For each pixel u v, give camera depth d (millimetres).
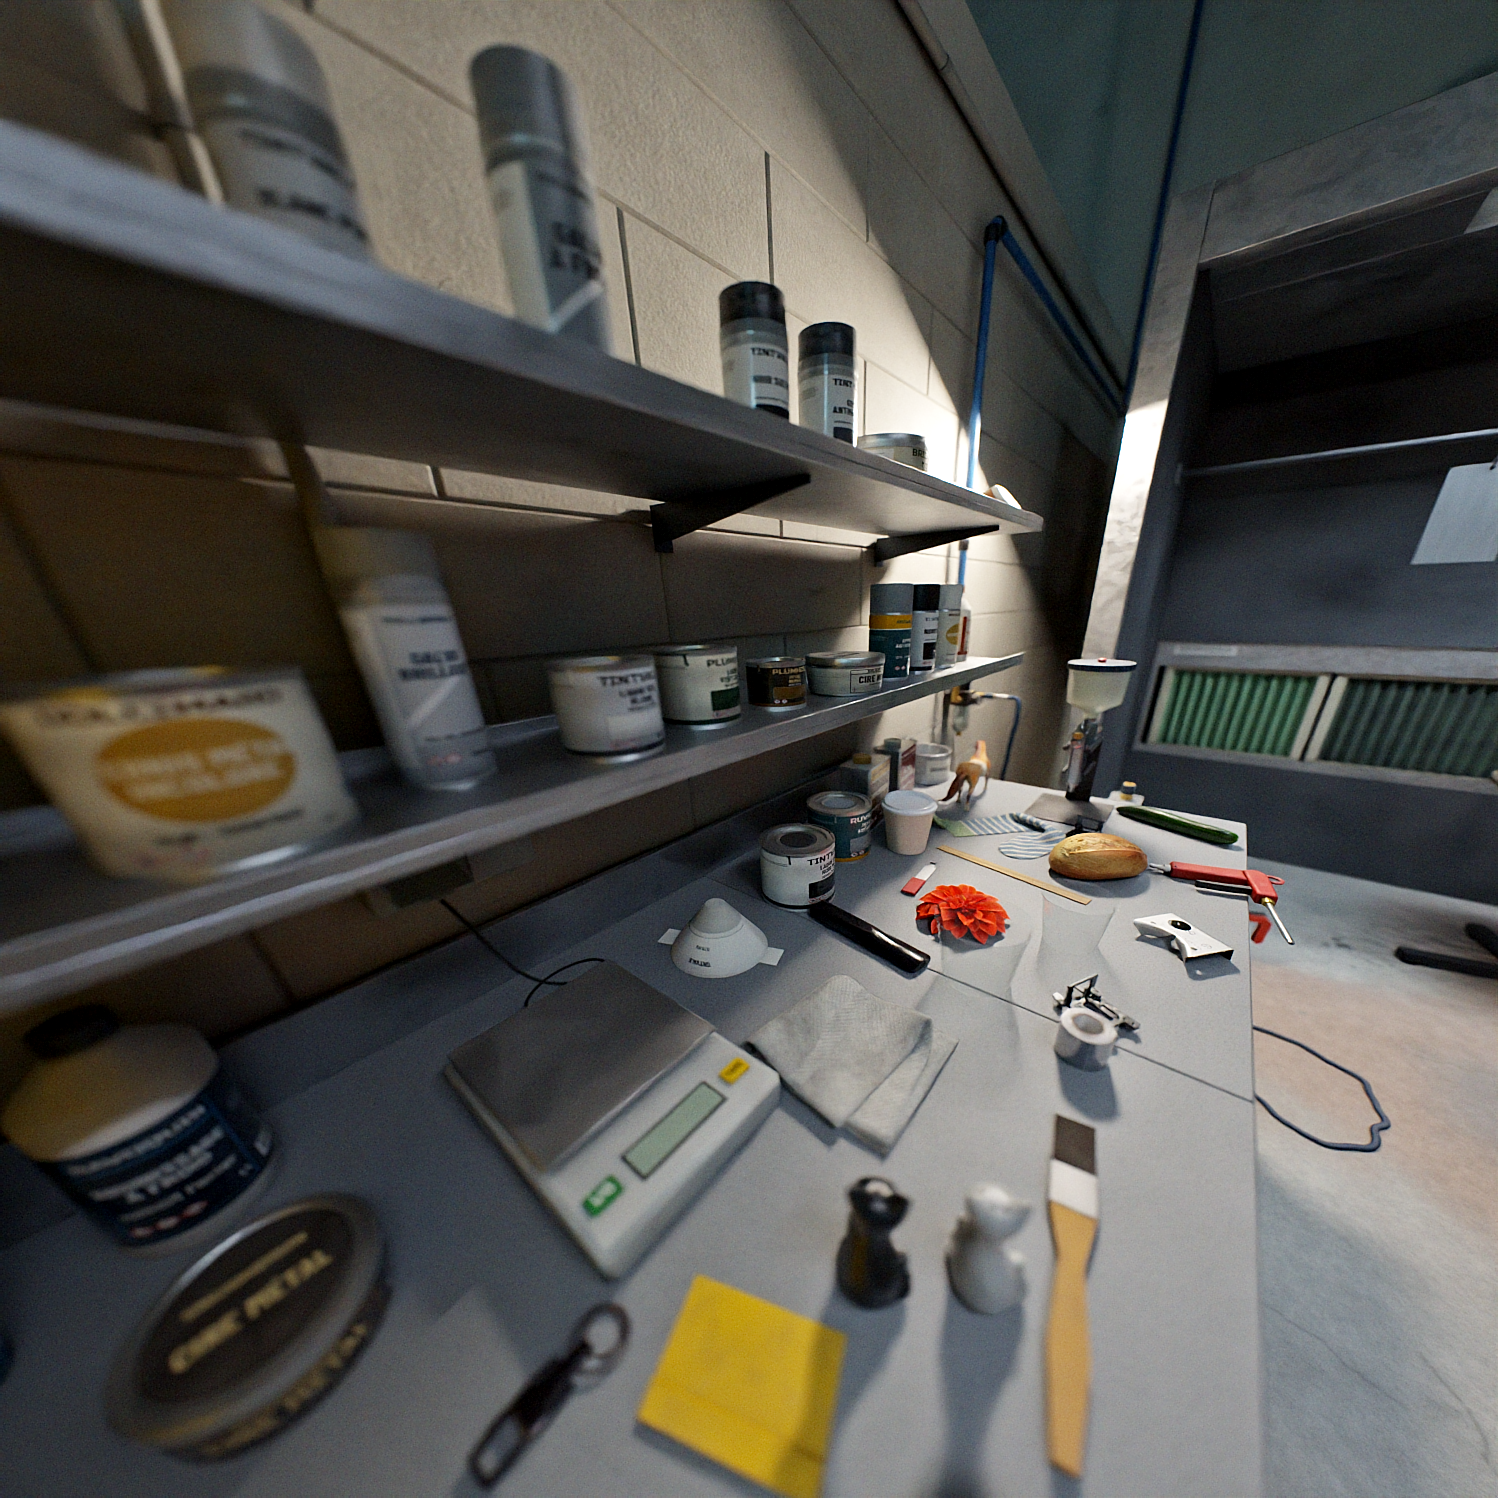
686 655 532
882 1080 485
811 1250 368
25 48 296
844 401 586
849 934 700
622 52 524
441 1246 375
